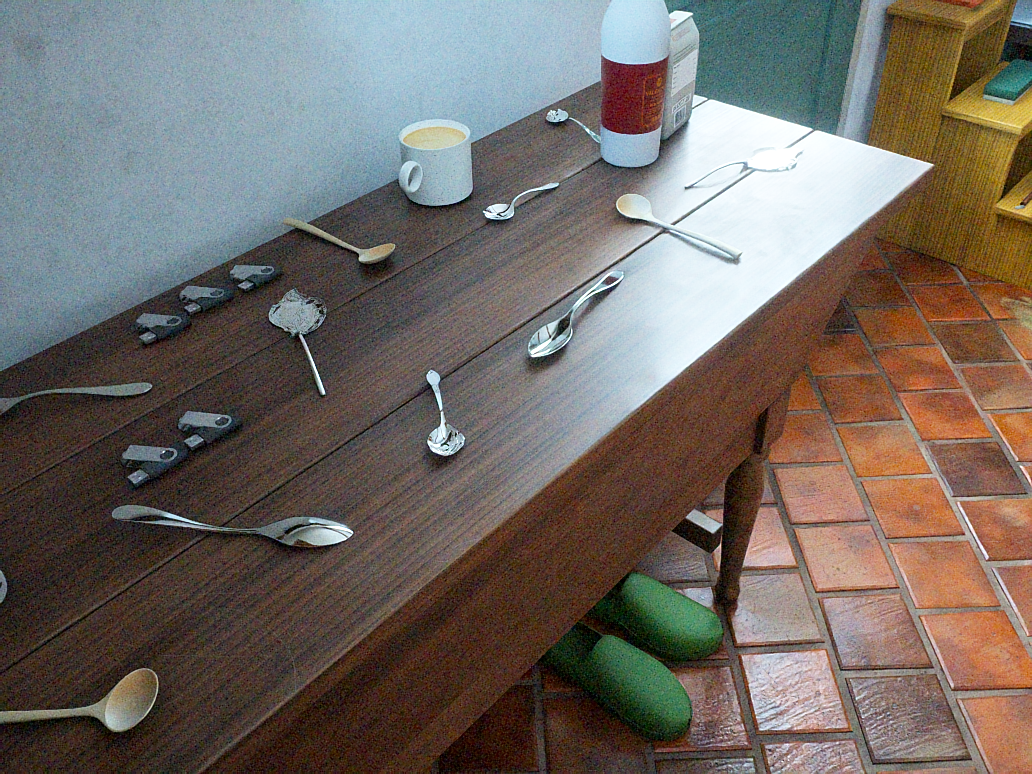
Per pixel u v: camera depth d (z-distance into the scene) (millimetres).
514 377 897
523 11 1385
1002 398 2088
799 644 1619
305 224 1112
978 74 2537
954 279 2453
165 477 805
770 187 1171
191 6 1009
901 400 2093
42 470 817
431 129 1169
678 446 1108
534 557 934
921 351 2223
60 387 903
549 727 1505
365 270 1049
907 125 2410
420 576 716
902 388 2123
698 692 1547
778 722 1503
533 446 823
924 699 1527
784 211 1125
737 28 1863
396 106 1278
